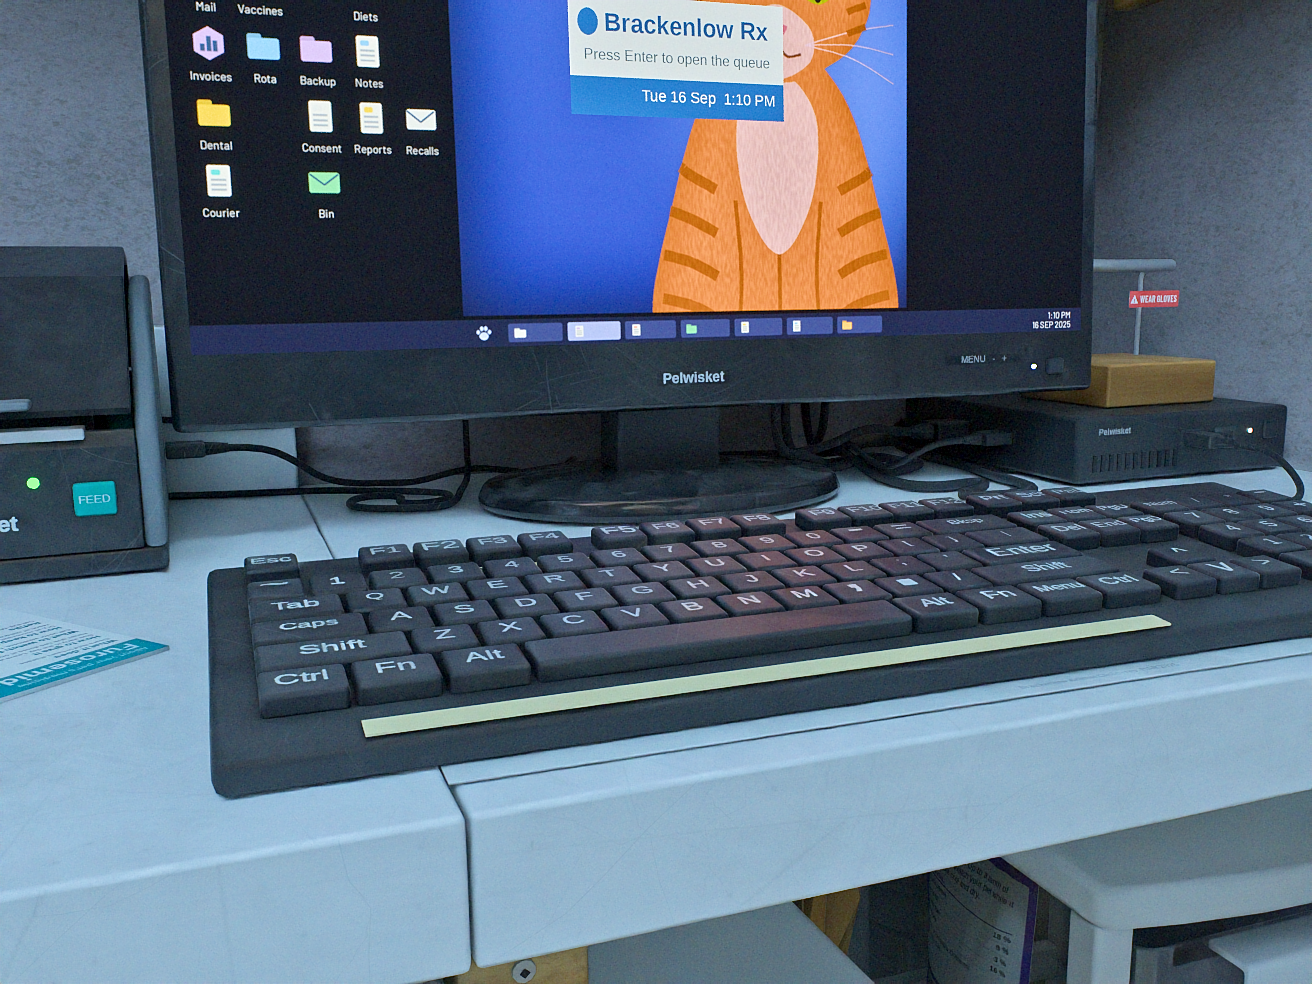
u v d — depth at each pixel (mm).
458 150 553
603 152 576
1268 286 758
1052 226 667
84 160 653
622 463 639
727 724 325
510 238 566
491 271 565
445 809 275
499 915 281
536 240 570
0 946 240
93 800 282
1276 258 751
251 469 692
